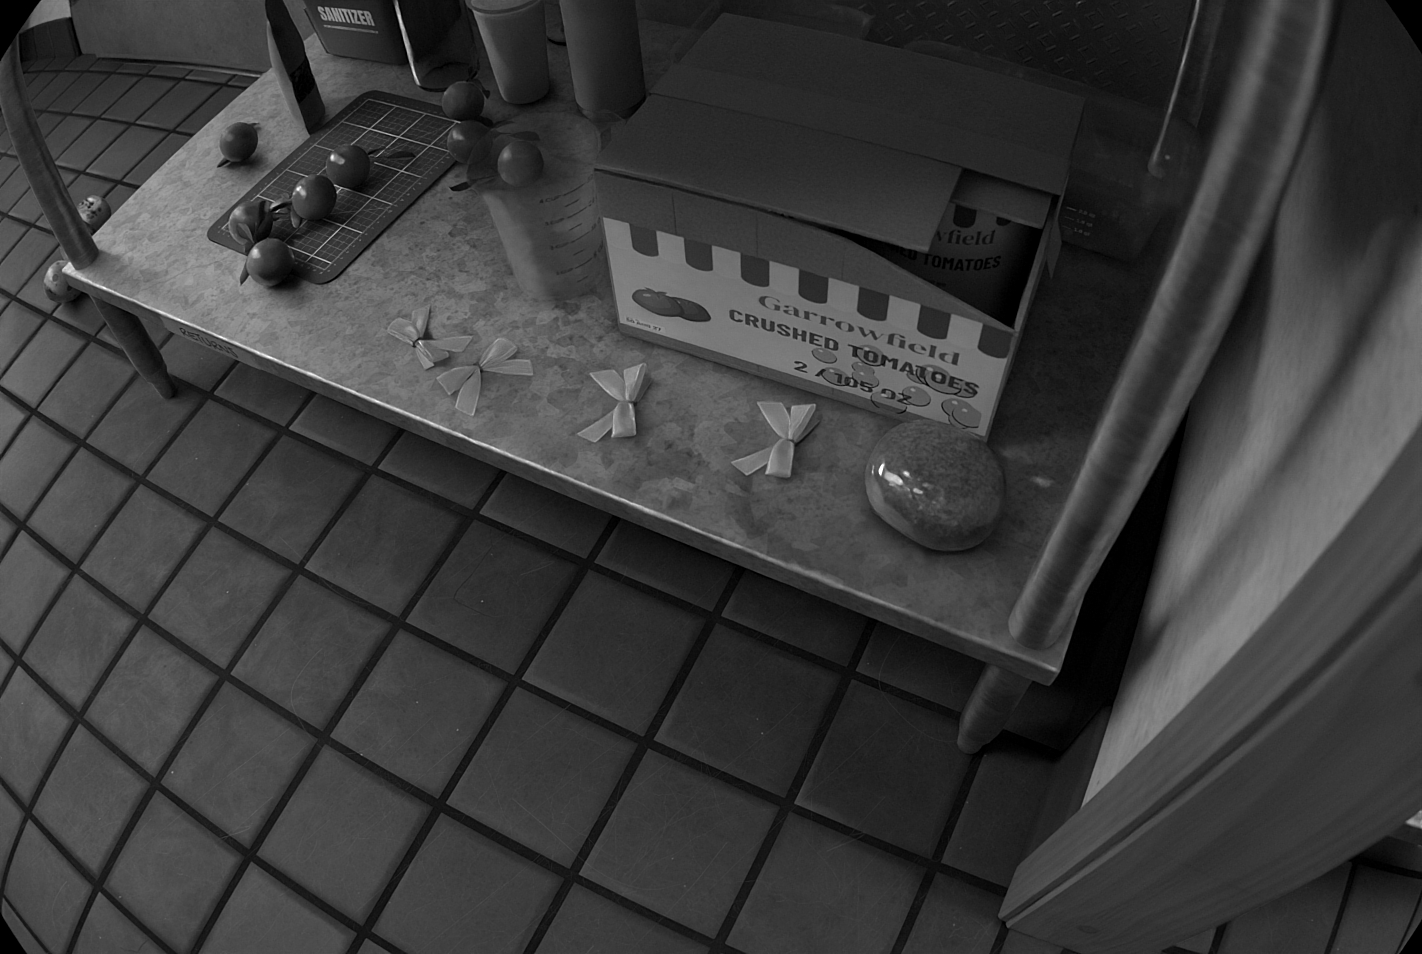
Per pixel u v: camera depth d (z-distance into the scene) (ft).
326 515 3.713
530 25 3.364
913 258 2.611
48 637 3.435
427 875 2.943
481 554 3.592
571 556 3.579
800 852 2.956
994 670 2.554
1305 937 2.620
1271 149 1.093
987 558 2.496
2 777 3.075
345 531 3.669
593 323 2.994
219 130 3.768
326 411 4.001
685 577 3.508
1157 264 3.068
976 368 2.447
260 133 3.715
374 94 3.779
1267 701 1.266
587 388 2.854
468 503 3.717
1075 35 3.366
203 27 5.373
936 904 2.840
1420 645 0.980
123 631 3.450
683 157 2.422
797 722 3.196
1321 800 1.369
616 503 2.656
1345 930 2.597
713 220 2.421
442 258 3.193
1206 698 1.587
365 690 3.306
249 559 3.615
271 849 2.984
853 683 3.263
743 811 3.038
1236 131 1.110
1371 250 1.459
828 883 2.898
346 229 3.299
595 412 2.804
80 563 3.634
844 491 2.625
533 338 2.971
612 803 3.072
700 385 2.842
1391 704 1.094
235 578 3.570
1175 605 2.343
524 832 3.020
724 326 2.734
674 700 3.260
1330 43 0.940
